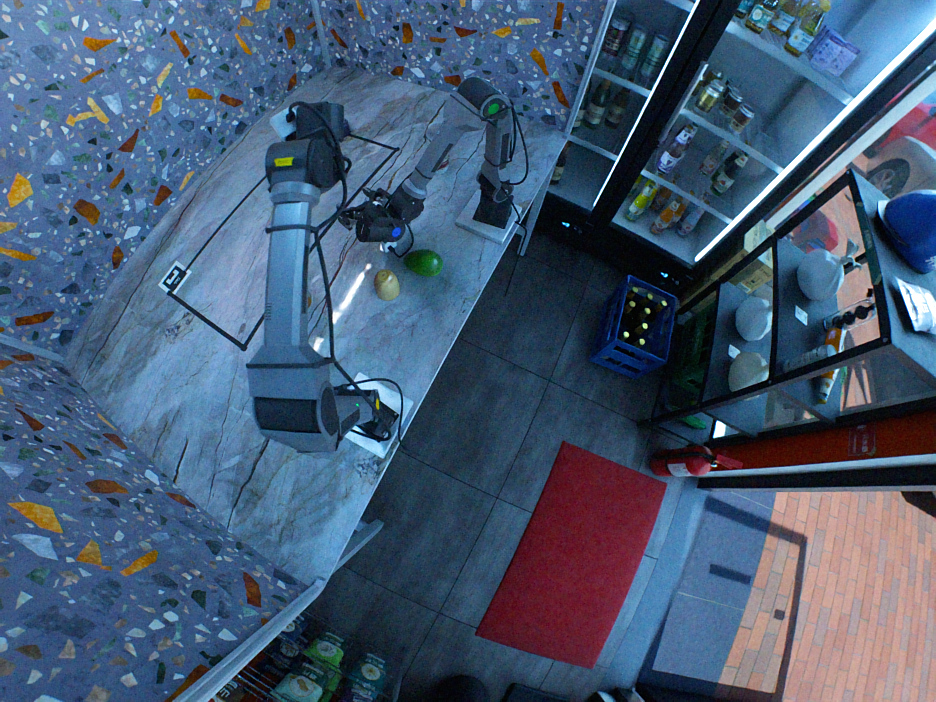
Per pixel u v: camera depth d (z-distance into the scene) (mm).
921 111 2388
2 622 160
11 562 210
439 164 654
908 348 474
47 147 495
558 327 1791
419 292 888
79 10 412
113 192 711
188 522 558
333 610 1244
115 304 800
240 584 486
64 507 334
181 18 618
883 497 1571
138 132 696
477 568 1373
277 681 921
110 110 592
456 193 1009
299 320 333
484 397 1641
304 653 866
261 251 897
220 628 353
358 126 1098
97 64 505
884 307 514
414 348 838
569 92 1003
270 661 909
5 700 120
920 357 471
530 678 1194
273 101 1110
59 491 351
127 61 564
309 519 682
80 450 478
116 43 517
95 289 772
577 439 1605
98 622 232
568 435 1609
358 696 804
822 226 1528
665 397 1561
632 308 1549
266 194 969
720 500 1534
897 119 870
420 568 1354
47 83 433
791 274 976
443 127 602
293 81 1137
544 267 1906
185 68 718
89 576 274
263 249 900
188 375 759
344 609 1252
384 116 1124
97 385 713
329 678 919
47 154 501
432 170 659
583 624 1293
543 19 806
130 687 196
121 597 284
